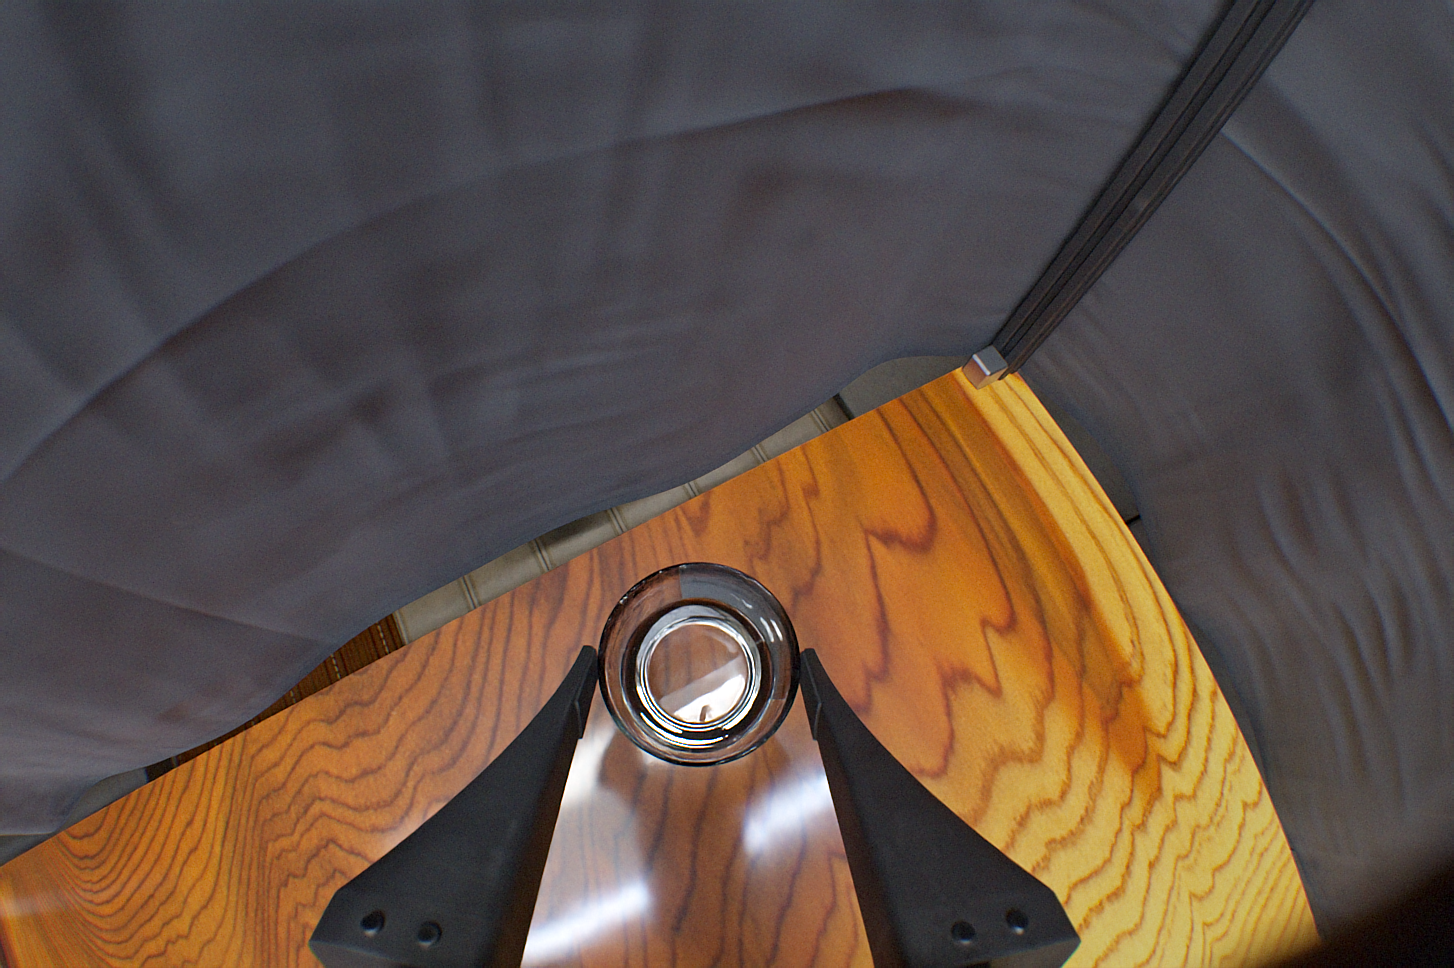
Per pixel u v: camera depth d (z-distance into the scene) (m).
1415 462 0.122
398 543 0.191
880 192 0.151
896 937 0.079
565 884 0.205
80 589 0.094
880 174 0.143
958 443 0.296
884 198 0.155
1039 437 0.303
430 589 0.241
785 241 0.149
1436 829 0.118
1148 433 0.269
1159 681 0.255
